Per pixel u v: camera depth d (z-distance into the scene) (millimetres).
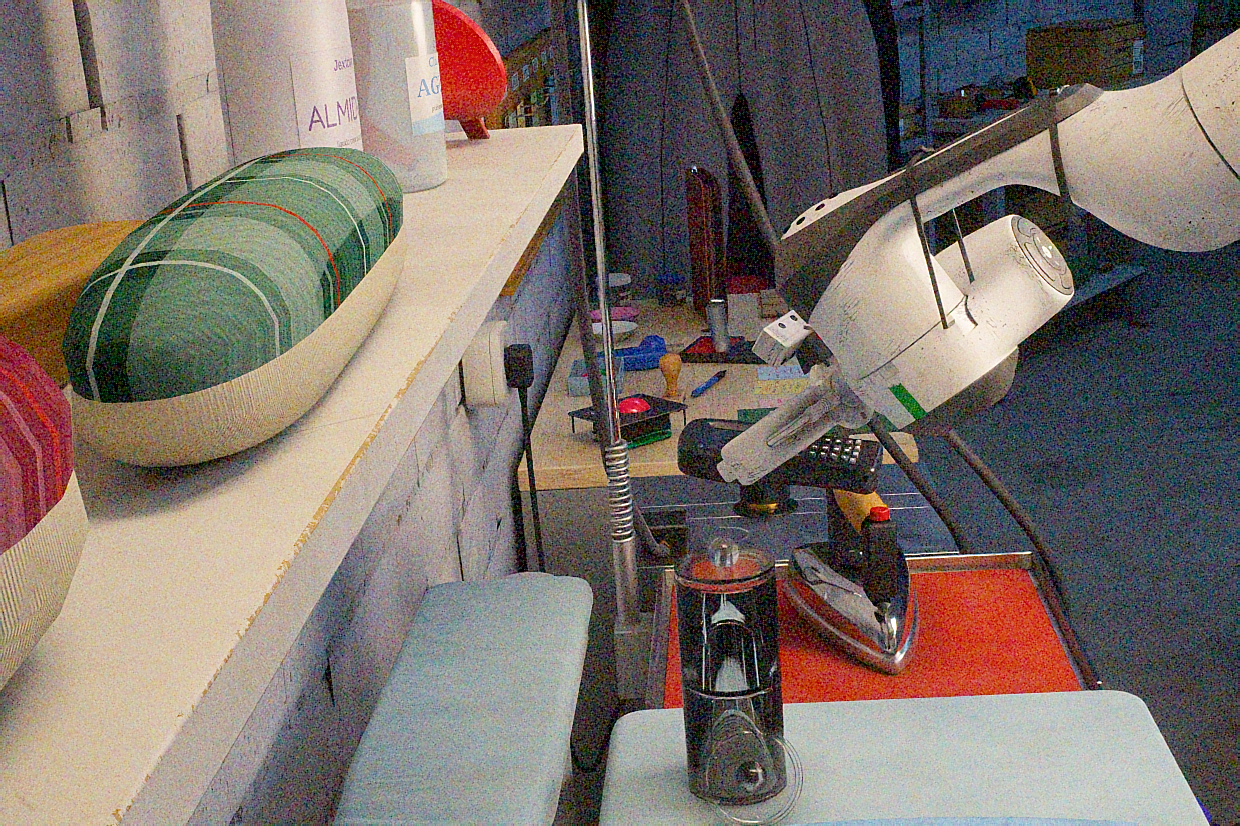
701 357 2720
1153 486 4729
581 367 2685
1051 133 1125
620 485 1714
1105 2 7295
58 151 821
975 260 1271
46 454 323
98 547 425
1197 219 1091
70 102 849
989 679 1499
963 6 6388
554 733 1040
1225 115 1059
